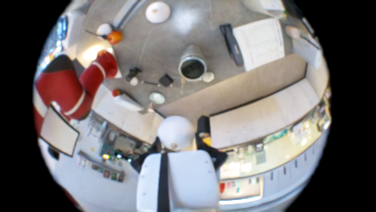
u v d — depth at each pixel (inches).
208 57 14.96
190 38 12.75
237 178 55.72
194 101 77.34
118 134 59.37
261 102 60.04
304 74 28.97
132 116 65.80
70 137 6.78
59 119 4.59
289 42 6.76
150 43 13.69
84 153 35.70
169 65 17.00
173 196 2.23
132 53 15.10
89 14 5.46
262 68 45.07
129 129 59.80
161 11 7.72
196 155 4.71
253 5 4.46
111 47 13.26
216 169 4.08
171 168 3.81
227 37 10.26
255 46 11.14
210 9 8.52
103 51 13.27
